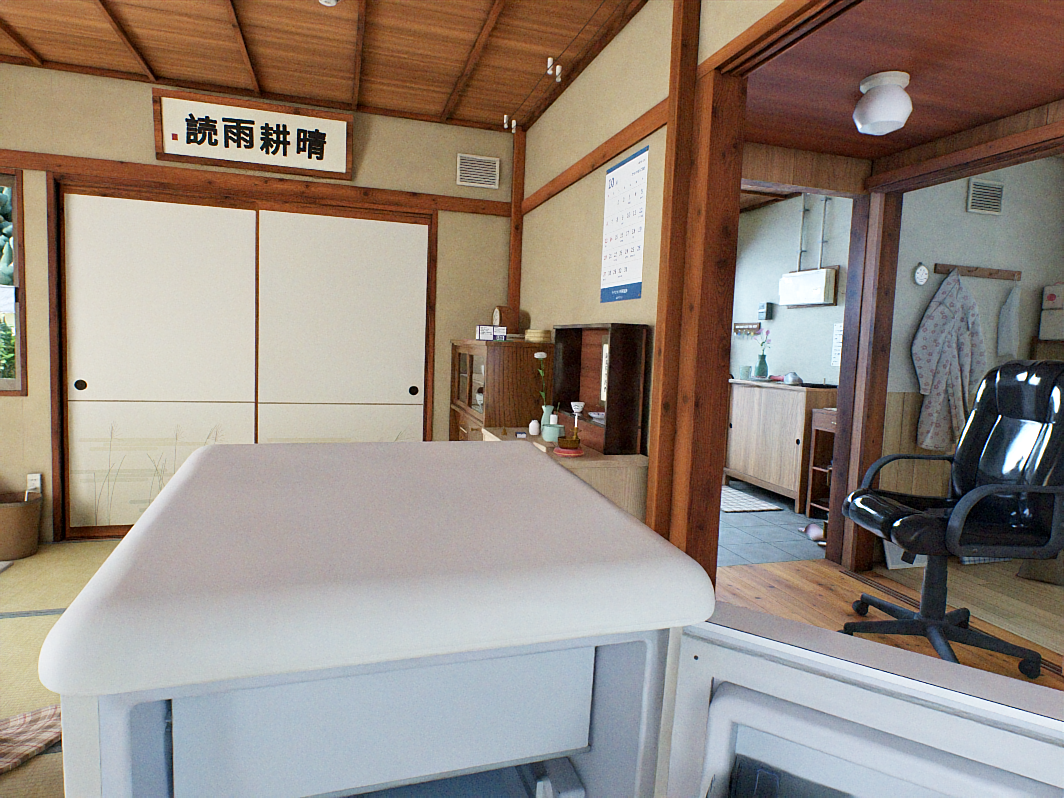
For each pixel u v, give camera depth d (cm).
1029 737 48.1
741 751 59.9
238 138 320.5
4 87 294.3
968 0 169.2
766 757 58.9
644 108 220.8
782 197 494.3
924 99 235.3
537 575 55.2
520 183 362.5
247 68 289.7
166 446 332.2
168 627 45.0
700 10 187.2
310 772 65.5
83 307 316.1
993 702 50.0
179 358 330.4
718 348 187.1
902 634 234.7
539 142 336.6
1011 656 233.9
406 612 49.9
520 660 71.2
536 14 236.9
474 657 58.6
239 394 340.3
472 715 70.4
